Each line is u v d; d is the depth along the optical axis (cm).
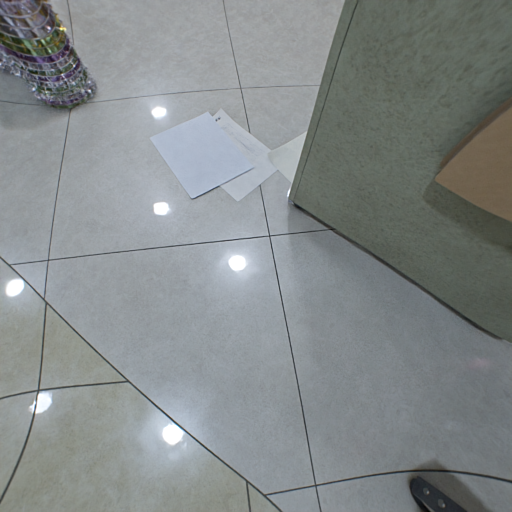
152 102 102.4
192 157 93.4
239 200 88.1
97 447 62.8
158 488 60.4
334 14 127.3
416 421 67.0
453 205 51.1
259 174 91.9
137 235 82.6
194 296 76.7
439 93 40.1
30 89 102.7
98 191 87.6
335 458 63.7
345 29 41.2
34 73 90.2
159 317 74.3
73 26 115.7
